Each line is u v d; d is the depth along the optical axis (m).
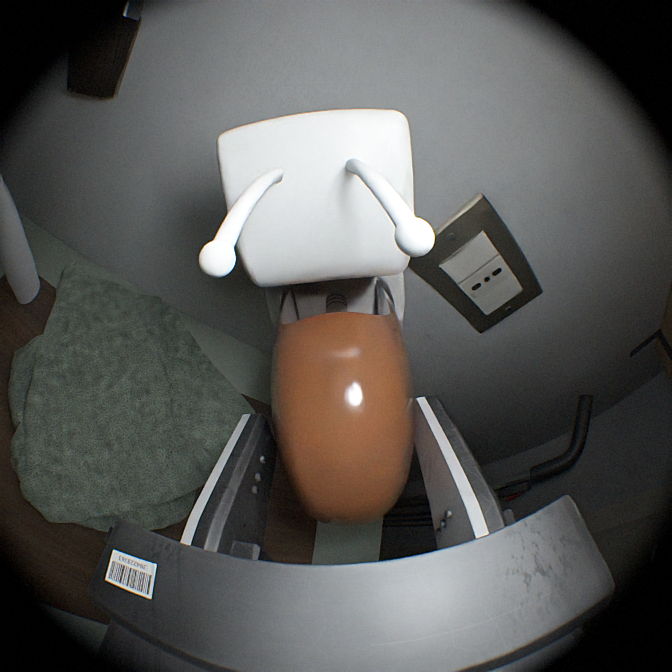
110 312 0.180
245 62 0.073
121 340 0.170
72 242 0.173
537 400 0.333
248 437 0.078
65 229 0.156
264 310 0.243
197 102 0.092
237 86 0.087
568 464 0.209
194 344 0.236
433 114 0.095
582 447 0.200
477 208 0.132
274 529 0.194
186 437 0.178
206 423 0.199
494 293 0.181
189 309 0.252
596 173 0.071
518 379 0.288
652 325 0.139
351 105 0.100
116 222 0.163
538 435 0.483
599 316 0.173
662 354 0.135
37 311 0.126
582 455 0.401
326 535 0.218
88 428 0.115
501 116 0.079
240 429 0.082
